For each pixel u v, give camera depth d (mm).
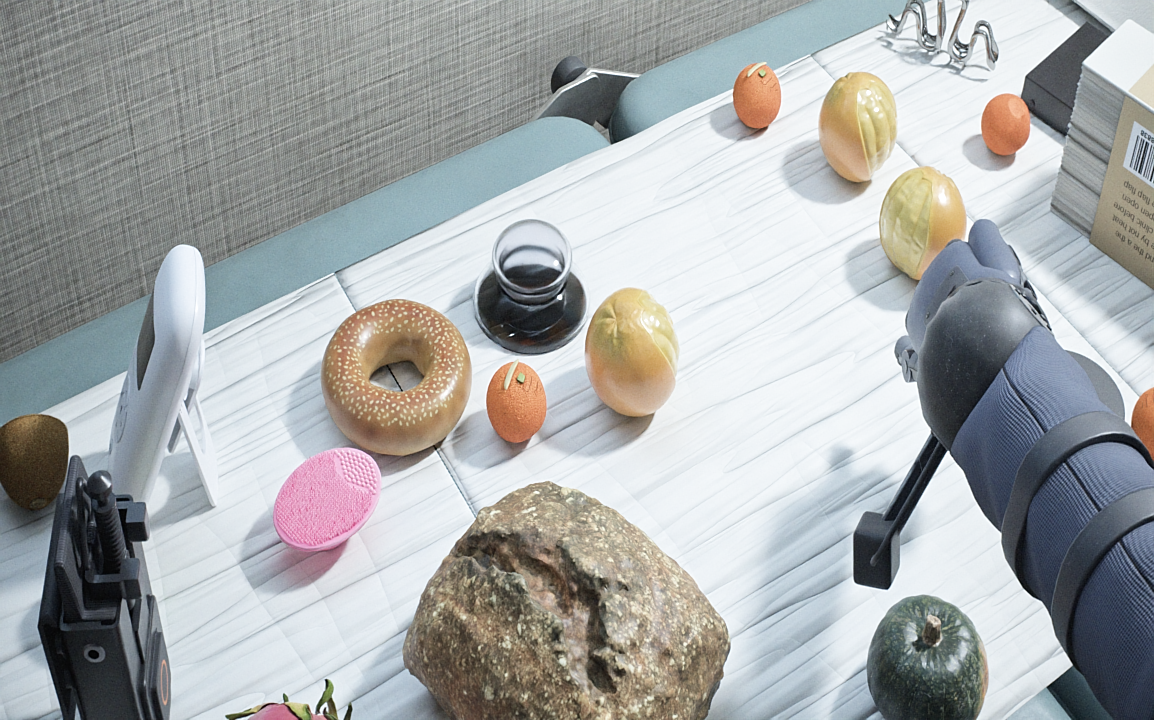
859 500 938
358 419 927
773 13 1396
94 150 1037
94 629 693
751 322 1038
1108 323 1052
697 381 999
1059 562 594
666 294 1051
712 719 832
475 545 815
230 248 1154
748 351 1019
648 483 941
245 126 1107
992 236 840
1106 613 561
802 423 978
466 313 1032
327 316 1025
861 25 1284
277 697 829
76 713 813
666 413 980
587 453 955
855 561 763
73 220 1054
